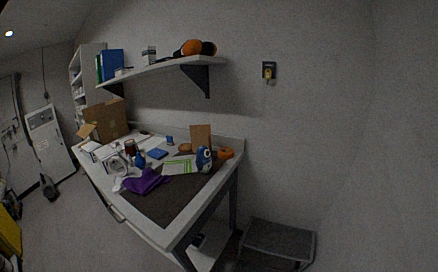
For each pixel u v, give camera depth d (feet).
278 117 2.095
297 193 2.460
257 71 1.945
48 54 3.580
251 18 1.611
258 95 2.095
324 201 2.251
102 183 1.686
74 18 2.835
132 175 1.910
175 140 3.003
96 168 2.017
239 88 2.179
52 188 3.841
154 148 2.559
